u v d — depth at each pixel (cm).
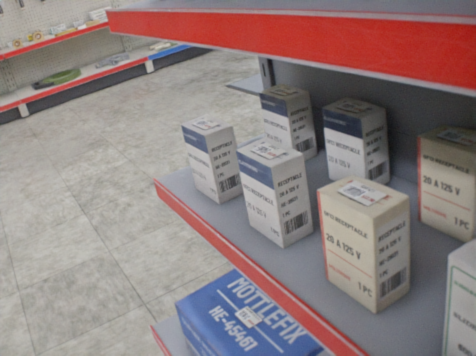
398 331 40.8
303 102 72.8
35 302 129.4
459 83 21.9
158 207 163.9
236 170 70.0
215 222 66.1
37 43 321.7
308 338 65.4
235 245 59.3
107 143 235.9
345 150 63.4
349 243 43.5
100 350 106.7
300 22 31.6
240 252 57.8
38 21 348.9
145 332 109.0
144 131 239.1
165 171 189.6
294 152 54.9
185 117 243.8
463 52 21.1
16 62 349.9
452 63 21.9
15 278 142.9
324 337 45.0
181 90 291.7
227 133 67.6
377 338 40.8
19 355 110.7
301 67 76.8
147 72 353.8
